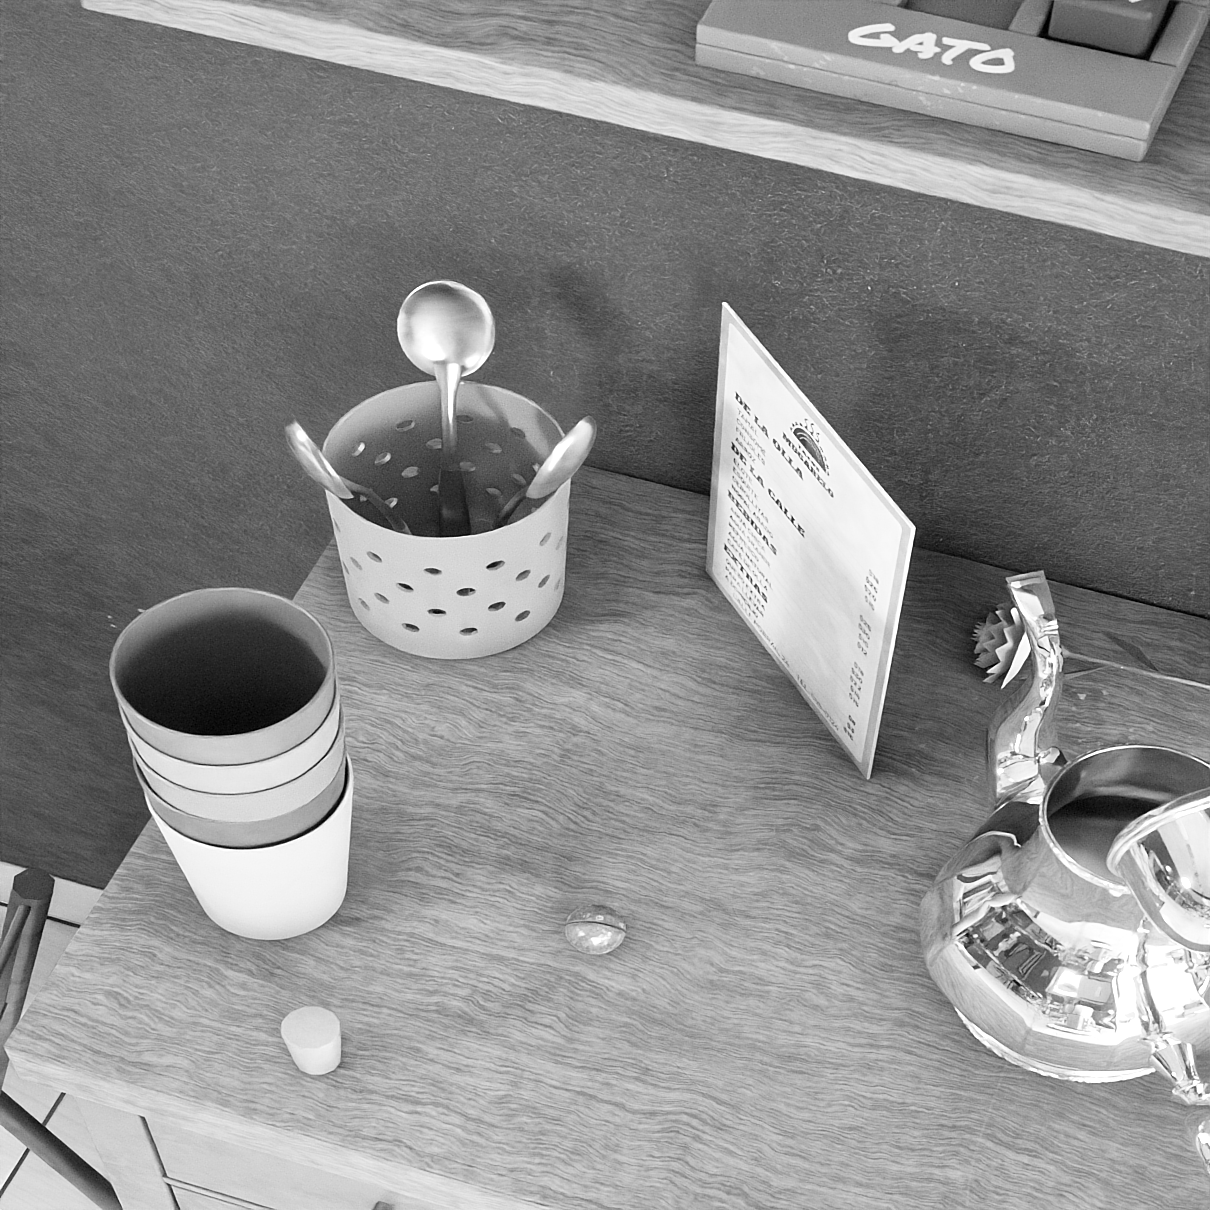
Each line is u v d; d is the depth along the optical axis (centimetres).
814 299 130.3
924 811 135.1
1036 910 118.4
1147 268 121.3
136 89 132.7
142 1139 141.3
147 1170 145.6
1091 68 90.1
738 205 126.3
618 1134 125.1
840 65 90.8
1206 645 140.9
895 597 122.1
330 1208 141.0
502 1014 128.7
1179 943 107.0
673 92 92.2
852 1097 126.2
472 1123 125.5
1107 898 114.6
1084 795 120.8
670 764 136.7
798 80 92.0
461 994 129.3
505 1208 124.5
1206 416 128.6
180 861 125.4
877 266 126.9
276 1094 126.3
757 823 134.7
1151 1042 119.6
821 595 130.1
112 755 197.7
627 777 136.3
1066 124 89.9
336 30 94.2
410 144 129.9
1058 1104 126.0
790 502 128.2
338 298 142.2
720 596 142.7
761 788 135.9
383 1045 127.8
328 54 95.4
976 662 138.9
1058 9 90.1
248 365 150.0
